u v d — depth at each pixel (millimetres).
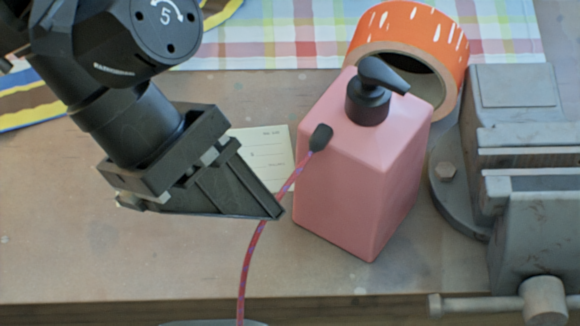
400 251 1082
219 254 1074
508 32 1228
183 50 822
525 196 962
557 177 972
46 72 867
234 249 1077
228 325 1119
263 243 1082
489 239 1081
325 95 1012
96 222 1088
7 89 1142
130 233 1083
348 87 977
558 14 1245
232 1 1223
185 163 873
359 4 1242
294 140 1145
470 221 1085
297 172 966
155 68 818
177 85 1177
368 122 981
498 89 1078
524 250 981
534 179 970
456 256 1081
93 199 1101
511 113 1064
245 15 1228
